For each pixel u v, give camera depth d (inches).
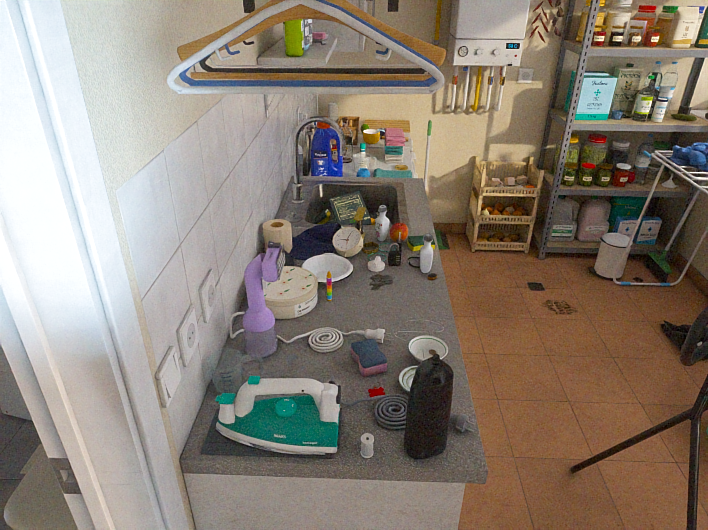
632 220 139.04
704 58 129.09
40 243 26.07
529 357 107.19
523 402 96.12
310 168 106.84
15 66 21.83
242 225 60.54
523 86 135.35
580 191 132.92
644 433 69.82
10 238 25.93
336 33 85.29
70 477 35.67
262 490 42.99
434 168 147.21
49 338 29.11
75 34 25.64
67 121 24.26
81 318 28.33
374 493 42.69
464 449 42.62
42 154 23.73
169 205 38.26
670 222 144.78
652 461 84.89
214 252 49.76
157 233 36.21
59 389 30.42
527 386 99.80
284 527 45.39
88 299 27.68
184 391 42.41
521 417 92.93
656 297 127.08
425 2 126.43
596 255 145.31
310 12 31.97
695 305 124.20
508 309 122.12
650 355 108.07
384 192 94.12
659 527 74.90
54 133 24.00
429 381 37.80
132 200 32.25
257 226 68.73
